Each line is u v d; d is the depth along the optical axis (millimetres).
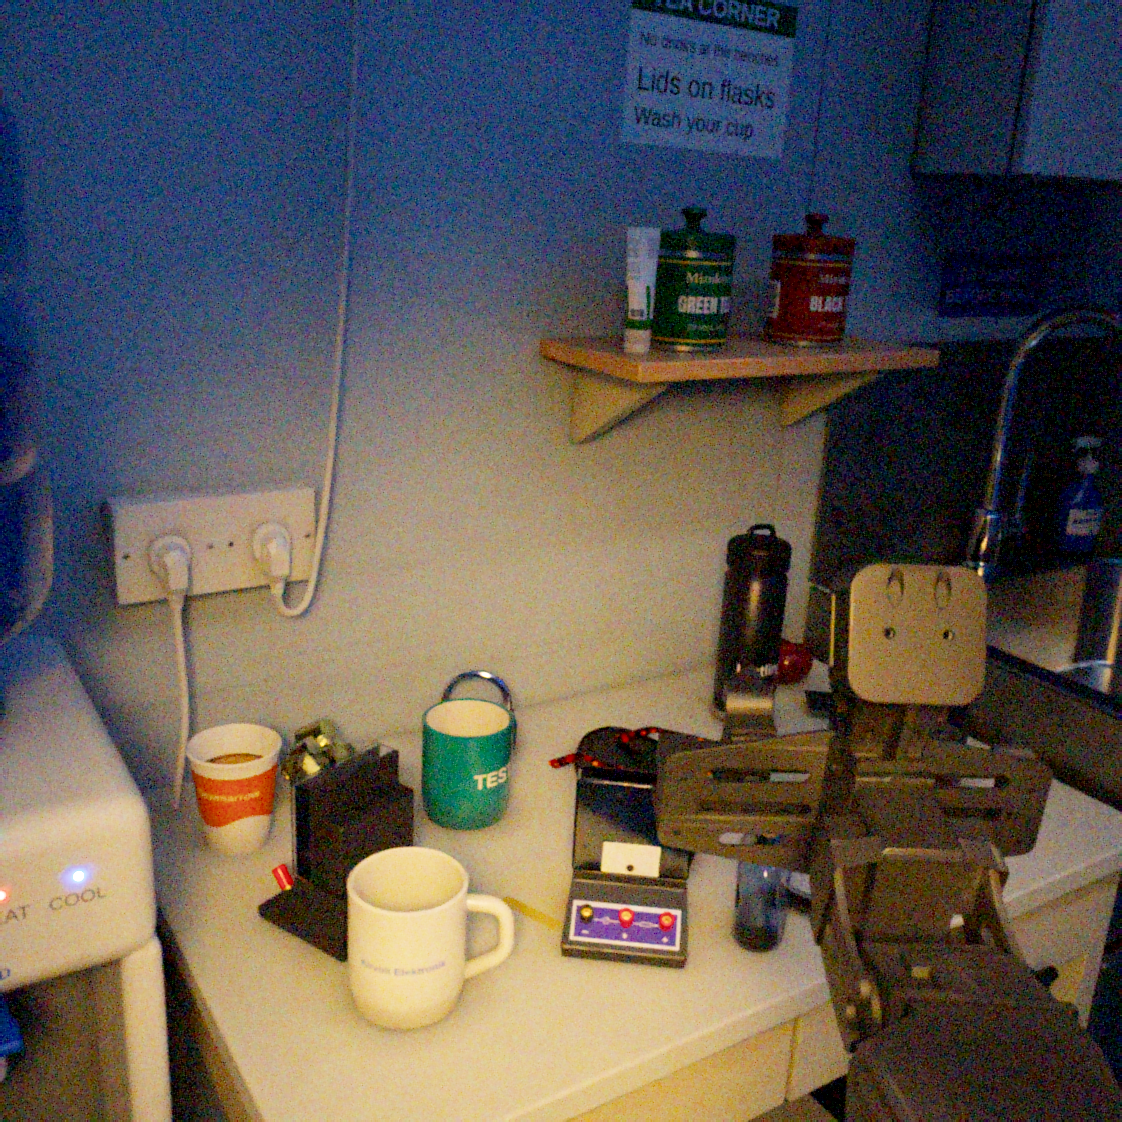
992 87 1246
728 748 433
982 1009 315
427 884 810
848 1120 292
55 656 854
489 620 1202
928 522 1536
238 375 988
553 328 1146
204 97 912
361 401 1056
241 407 997
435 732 978
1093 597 1624
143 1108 724
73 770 691
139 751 1034
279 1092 706
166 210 920
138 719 1025
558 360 1159
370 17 965
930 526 1540
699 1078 825
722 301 1084
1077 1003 1114
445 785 986
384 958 742
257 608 1057
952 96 1290
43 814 646
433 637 1170
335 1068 728
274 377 1006
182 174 919
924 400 1464
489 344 1112
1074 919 1059
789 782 442
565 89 1080
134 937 684
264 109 939
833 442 1395
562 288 1138
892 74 1294
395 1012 753
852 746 409
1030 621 1555
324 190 984
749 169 1222
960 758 438
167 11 881
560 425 1182
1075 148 1267
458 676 1133
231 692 1066
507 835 999
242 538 993
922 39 1304
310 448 1042
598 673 1304
